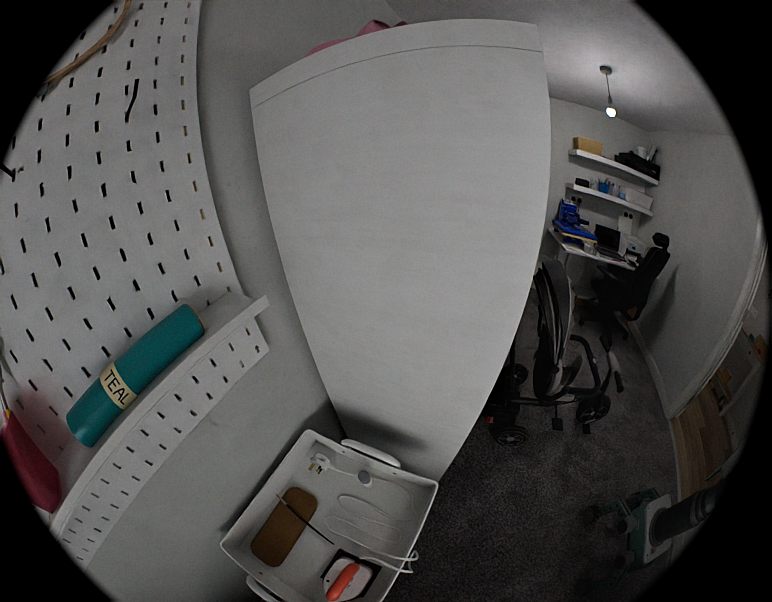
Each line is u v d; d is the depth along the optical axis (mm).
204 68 145
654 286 1070
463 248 240
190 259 232
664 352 823
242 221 315
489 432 1092
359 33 198
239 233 316
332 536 336
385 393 473
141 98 89
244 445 367
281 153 266
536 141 144
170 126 144
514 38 85
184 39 80
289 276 400
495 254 226
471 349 310
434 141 189
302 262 365
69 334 84
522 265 217
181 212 204
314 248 337
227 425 330
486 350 299
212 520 256
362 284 334
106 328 132
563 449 855
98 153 80
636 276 975
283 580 218
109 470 95
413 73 152
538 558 397
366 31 190
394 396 465
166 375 161
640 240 1260
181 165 182
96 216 101
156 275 191
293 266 380
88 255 102
